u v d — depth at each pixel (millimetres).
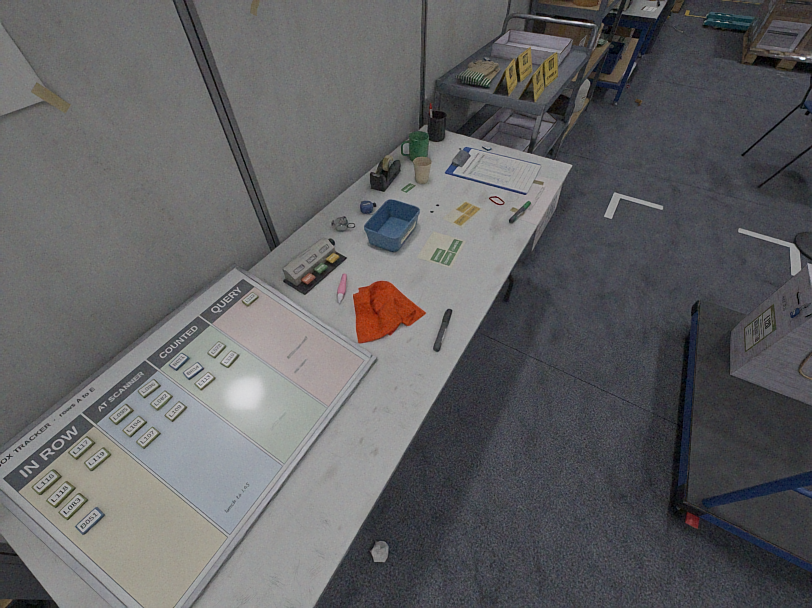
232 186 1027
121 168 776
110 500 670
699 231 2379
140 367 804
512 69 1590
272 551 668
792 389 1413
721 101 3614
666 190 2669
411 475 1454
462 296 1051
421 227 1246
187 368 820
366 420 822
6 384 753
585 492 1412
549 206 1328
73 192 721
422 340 957
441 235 1219
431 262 1139
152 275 929
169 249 941
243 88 939
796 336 1269
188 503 687
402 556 1287
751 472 1269
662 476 1447
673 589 1225
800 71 4094
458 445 1527
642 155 2979
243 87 938
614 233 2371
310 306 1031
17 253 685
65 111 663
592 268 2172
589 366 1758
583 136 3183
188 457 728
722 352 1573
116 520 656
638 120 3368
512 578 1246
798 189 2668
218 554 655
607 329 1894
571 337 1864
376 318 1000
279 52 986
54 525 638
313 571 649
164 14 733
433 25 1562
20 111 615
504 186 1388
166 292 982
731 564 1267
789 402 1429
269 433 777
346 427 812
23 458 681
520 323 1921
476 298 1046
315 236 1220
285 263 1140
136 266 886
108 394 764
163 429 747
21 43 586
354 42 1208
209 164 942
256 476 730
